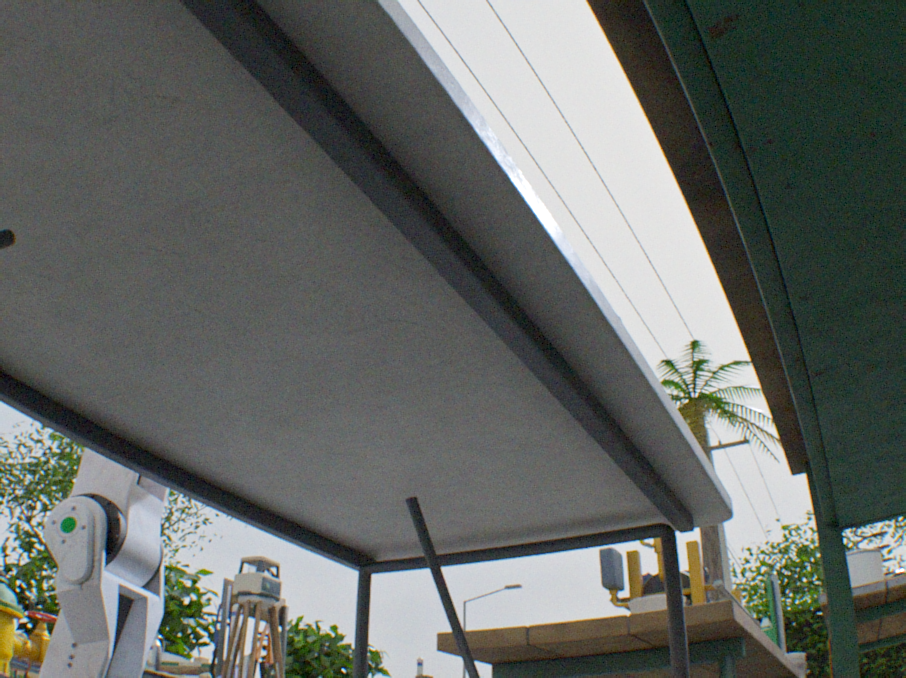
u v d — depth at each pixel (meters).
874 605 2.331
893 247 0.523
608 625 1.432
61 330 0.746
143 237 0.622
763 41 0.377
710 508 1.178
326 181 0.569
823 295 0.578
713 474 1.107
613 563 1.854
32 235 0.615
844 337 0.630
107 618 0.983
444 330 0.742
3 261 0.645
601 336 0.749
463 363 0.794
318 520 1.224
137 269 0.660
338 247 0.636
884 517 1.078
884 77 0.389
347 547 1.351
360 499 1.136
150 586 1.156
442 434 0.939
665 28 0.384
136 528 1.109
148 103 0.497
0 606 2.636
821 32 0.367
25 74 0.463
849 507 1.018
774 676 2.401
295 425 0.923
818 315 0.602
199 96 0.494
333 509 1.176
